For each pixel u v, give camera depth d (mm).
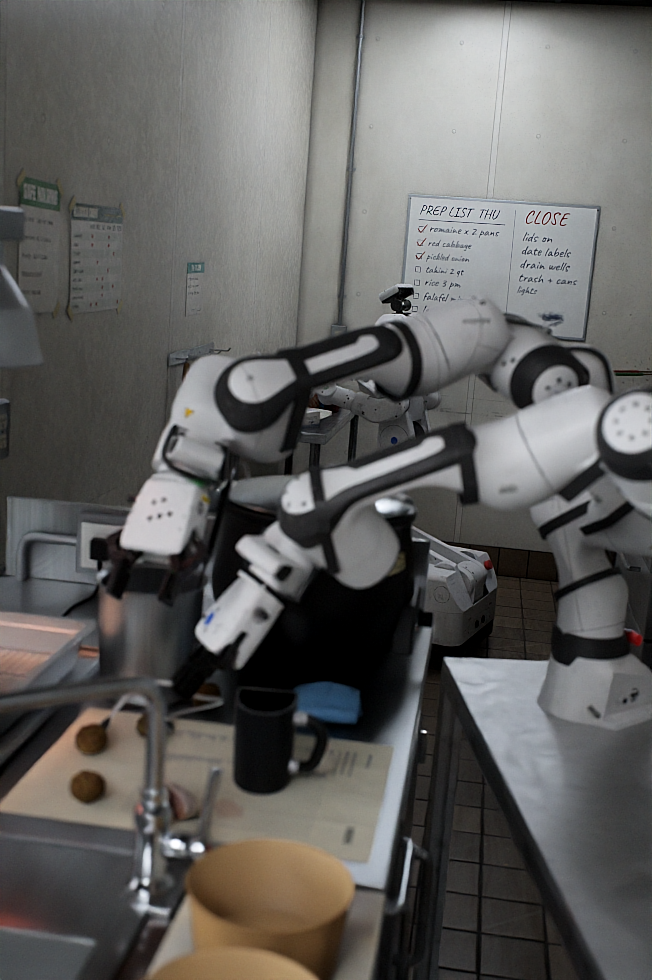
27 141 2288
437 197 5440
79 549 2020
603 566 1802
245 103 4110
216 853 1032
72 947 1011
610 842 1416
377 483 1298
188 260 3562
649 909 1271
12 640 1642
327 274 5597
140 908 1064
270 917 1051
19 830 1188
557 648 1810
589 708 1785
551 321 5472
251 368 1423
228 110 3875
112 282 2872
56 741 1406
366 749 1447
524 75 5286
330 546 1331
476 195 5421
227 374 1428
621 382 5488
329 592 1619
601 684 1778
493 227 5428
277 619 1631
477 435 1303
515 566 5730
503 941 2607
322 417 4559
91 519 2006
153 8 2985
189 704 1551
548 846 1395
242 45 3981
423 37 5320
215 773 1069
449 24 5292
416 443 1308
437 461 1283
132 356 3098
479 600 4465
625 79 5226
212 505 1743
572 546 1781
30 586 2025
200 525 1471
